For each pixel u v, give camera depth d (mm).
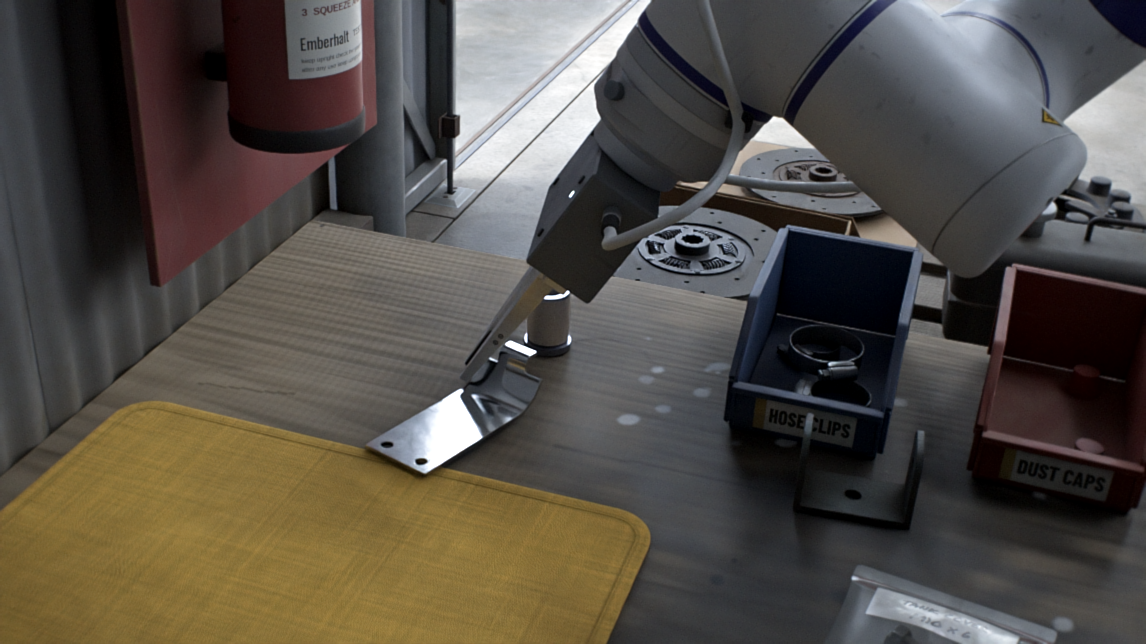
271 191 1965
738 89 739
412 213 3149
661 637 689
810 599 720
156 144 1655
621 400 889
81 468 789
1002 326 847
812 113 720
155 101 1634
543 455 829
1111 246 1953
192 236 1778
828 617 707
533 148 3543
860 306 971
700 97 743
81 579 702
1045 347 940
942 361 953
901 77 690
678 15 737
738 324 988
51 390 1758
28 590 693
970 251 695
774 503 795
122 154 1816
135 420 837
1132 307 904
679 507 788
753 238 2140
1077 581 742
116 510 756
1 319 1629
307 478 792
